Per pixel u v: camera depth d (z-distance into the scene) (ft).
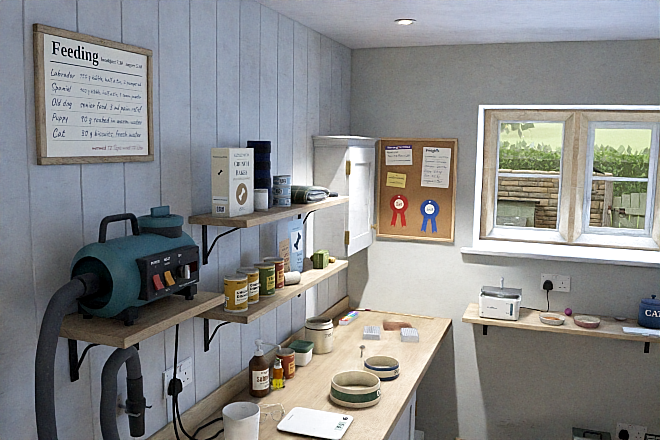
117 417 5.073
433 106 10.039
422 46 9.986
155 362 5.559
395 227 10.489
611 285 9.355
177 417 5.808
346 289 10.952
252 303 6.316
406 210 10.383
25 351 4.097
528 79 9.447
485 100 9.725
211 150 5.858
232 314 5.908
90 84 4.515
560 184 10.645
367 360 7.863
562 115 10.320
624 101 8.983
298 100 8.373
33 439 4.192
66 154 4.331
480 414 10.361
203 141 6.130
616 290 9.337
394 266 10.612
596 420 9.667
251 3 6.905
